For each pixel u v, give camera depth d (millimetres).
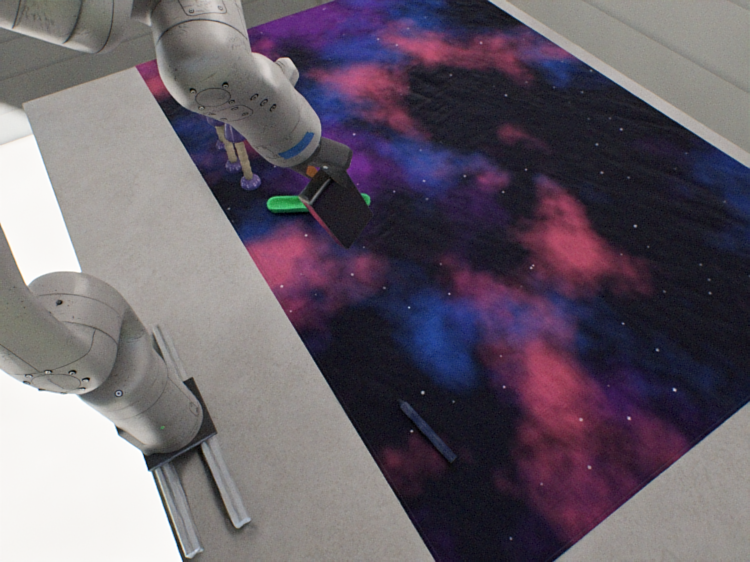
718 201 989
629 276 891
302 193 660
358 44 1340
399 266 916
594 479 698
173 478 693
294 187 1038
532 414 752
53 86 2426
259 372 803
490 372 792
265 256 936
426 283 893
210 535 669
